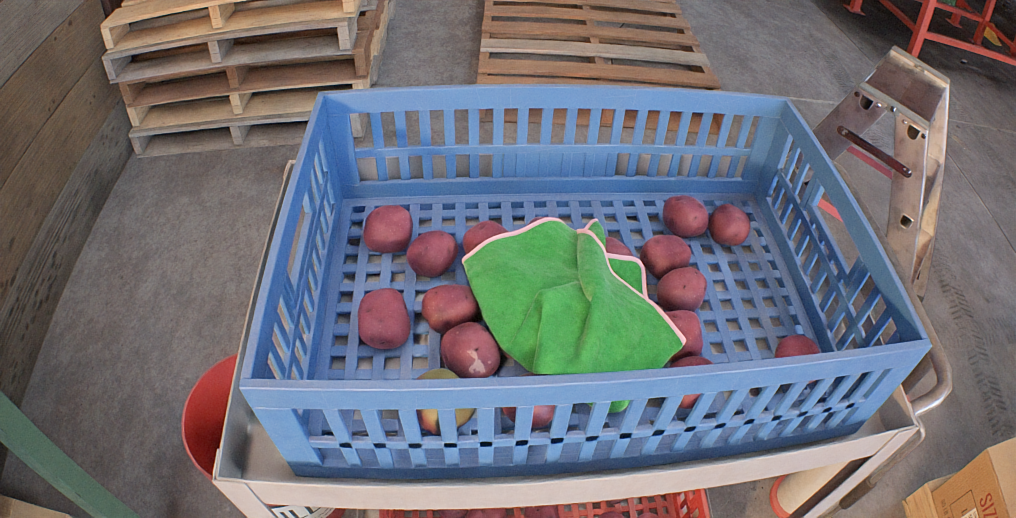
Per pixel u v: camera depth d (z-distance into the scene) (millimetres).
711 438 530
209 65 1900
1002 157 2485
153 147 2169
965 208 2137
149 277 1729
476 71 2574
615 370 584
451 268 725
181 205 1960
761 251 761
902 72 1317
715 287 735
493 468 537
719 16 3166
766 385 464
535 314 601
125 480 1263
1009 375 1538
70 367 1471
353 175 773
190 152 2170
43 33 1428
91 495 792
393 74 2547
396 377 621
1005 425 1407
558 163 790
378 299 631
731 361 644
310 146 622
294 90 2234
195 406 1080
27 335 1433
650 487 538
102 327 1582
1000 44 3849
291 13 1866
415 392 427
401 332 622
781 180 754
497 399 441
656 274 703
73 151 1717
